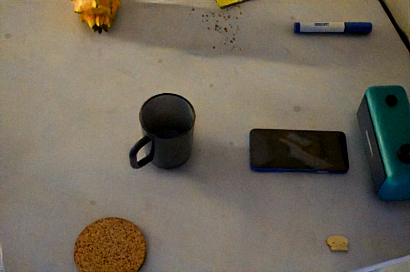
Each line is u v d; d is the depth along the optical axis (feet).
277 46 3.566
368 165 3.172
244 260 2.878
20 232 2.907
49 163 3.106
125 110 3.292
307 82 3.438
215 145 3.200
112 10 3.494
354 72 3.488
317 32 3.634
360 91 3.419
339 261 2.893
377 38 3.628
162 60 3.479
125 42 3.538
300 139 3.203
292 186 3.091
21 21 3.590
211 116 3.293
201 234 2.937
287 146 3.178
